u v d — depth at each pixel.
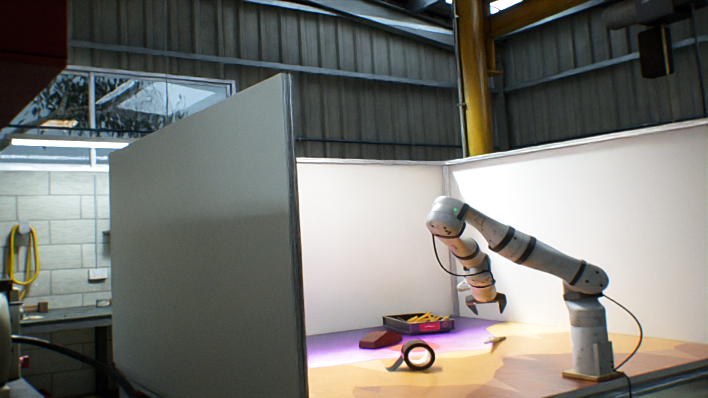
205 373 1.644
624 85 6.097
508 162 2.915
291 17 5.979
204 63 5.473
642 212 2.390
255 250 1.422
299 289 1.305
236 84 5.607
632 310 2.419
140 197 2.093
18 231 4.451
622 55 6.117
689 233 2.248
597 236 2.542
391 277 3.002
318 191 2.856
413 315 2.927
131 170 2.175
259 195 1.409
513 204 2.889
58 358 4.621
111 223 2.370
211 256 1.620
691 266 2.242
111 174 2.376
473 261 1.895
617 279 2.471
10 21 0.223
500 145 7.129
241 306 1.477
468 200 3.116
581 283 1.774
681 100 5.663
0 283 1.824
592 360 1.769
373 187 3.009
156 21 5.295
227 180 1.545
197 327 1.690
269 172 1.372
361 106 6.249
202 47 5.480
